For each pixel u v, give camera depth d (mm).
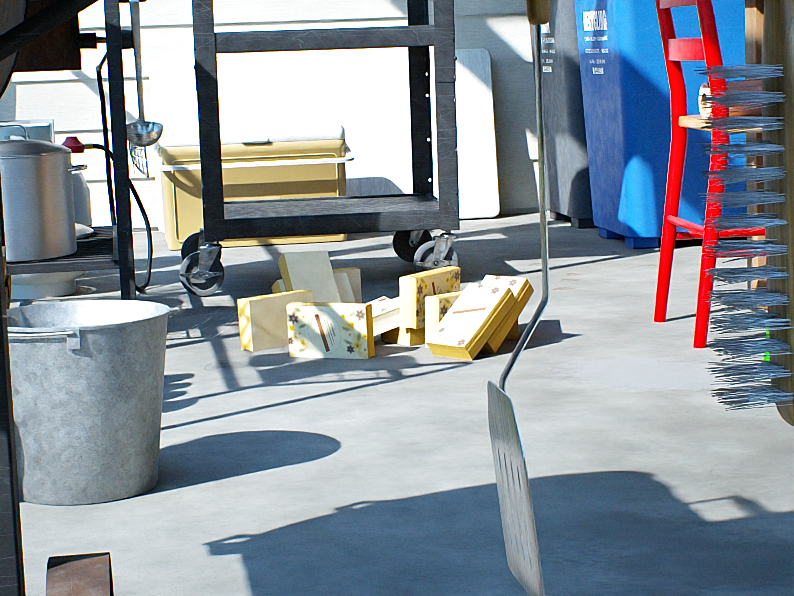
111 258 3856
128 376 2512
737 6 5203
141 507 2502
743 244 610
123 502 2533
